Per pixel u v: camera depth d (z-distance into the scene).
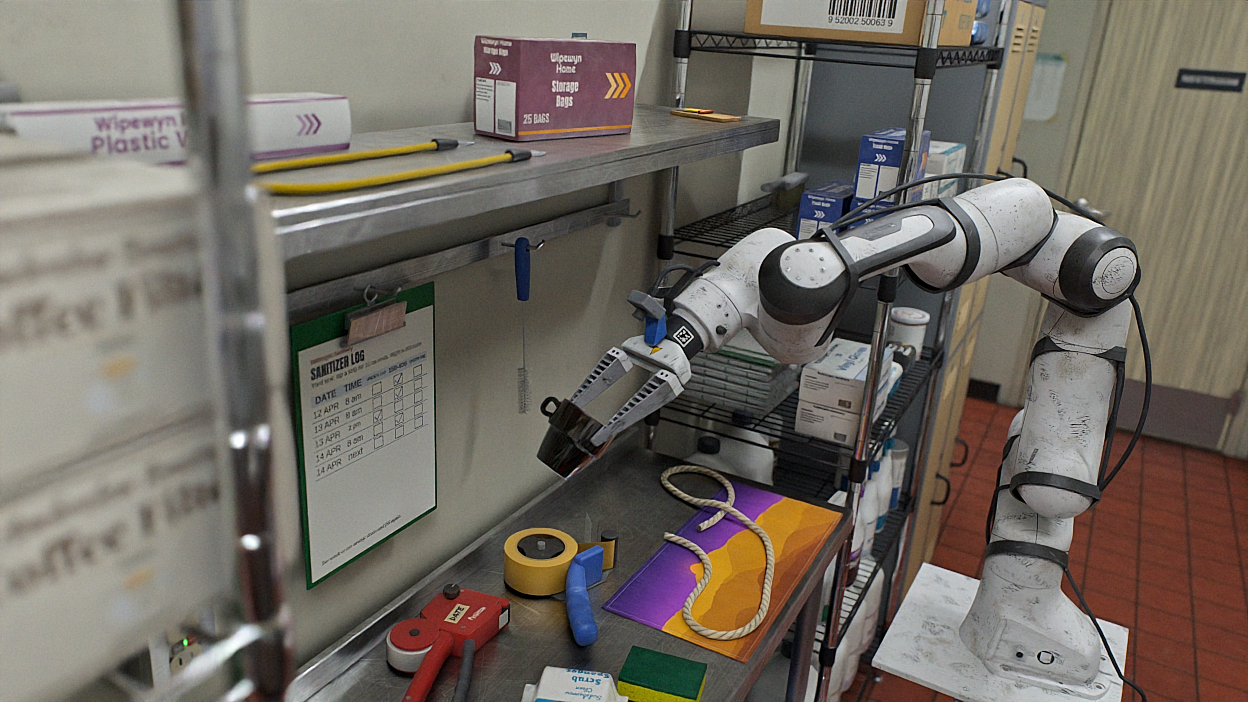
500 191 0.857
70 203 0.361
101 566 0.382
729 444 2.091
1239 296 4.075
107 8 0.771
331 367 1.027
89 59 0.766
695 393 1.893
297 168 0.794
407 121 1.109
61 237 0.337
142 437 0.385
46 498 0.356
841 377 1.702
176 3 0.339
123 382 0.371
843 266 1.082
